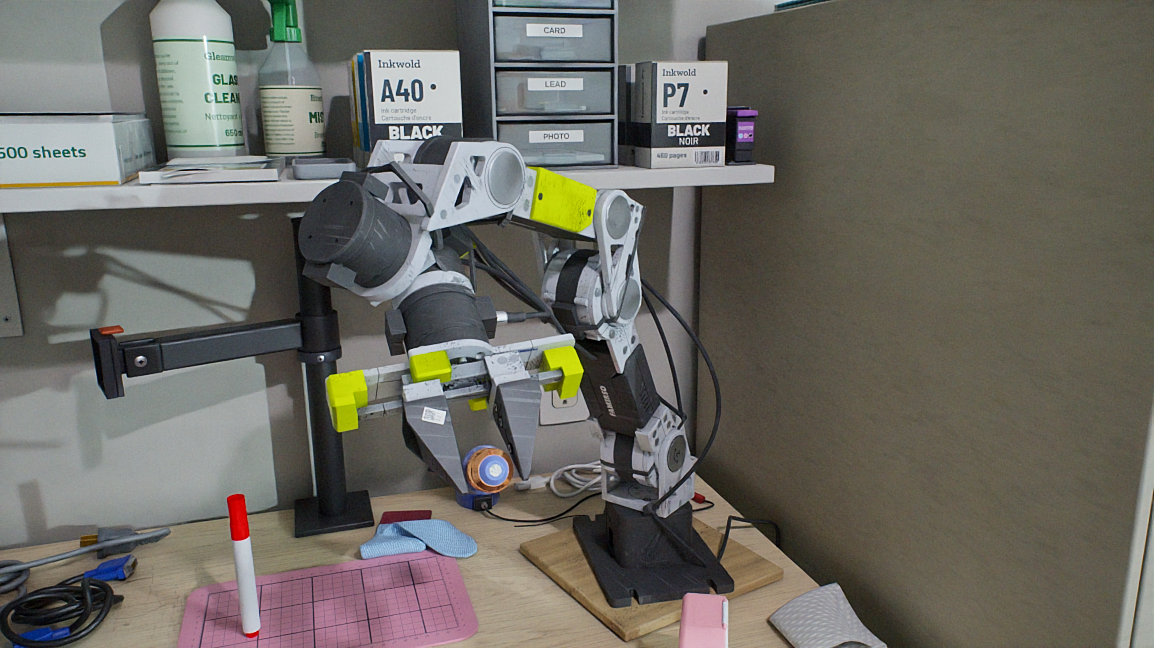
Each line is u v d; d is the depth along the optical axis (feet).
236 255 3.349
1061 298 2.042
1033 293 2.119
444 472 1.679
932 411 2.499
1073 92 1.966
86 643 2.694
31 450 3.289
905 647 2.714
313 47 3.265
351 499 3.588
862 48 2.665
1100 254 1.934
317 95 3.082
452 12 3.386
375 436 3.681
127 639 2.710
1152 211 1.810
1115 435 1.938
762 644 2.645
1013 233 2.162
